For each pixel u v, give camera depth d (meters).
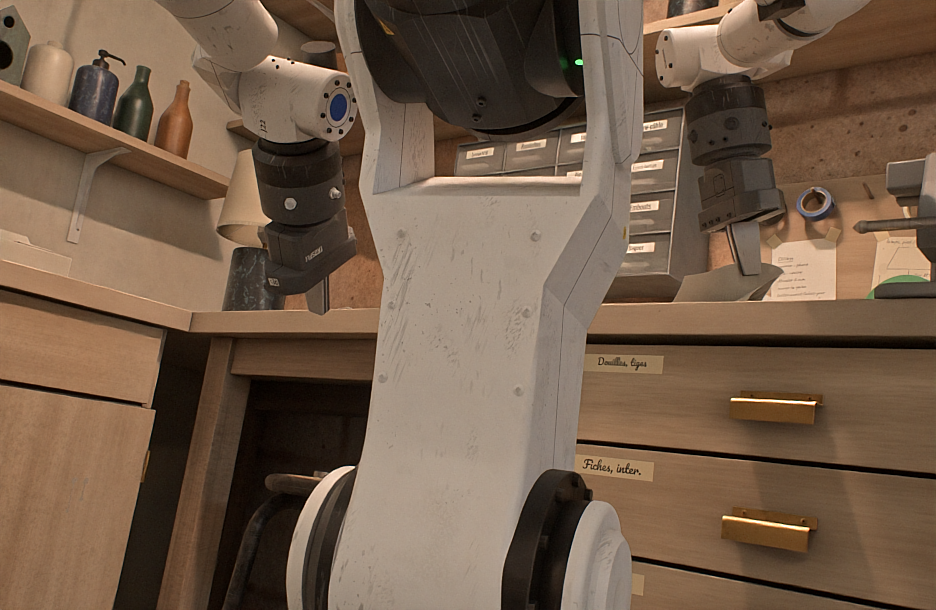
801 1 0.782
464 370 0.521
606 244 0.563
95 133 1.869
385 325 0.546
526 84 0.525
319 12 2.386
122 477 1.427
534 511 0.494
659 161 1.600
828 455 0.850
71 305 1.384
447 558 0.490
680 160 1.579
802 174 1.597
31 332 1.321
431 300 0.538
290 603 0.543
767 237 1.583
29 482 1.316
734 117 0.995
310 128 0.846
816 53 1.554
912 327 0.822
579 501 0.531
